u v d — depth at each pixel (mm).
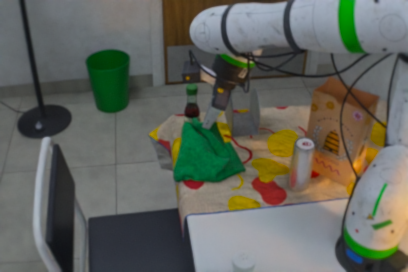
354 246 1103
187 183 1379
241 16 1028
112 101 2891
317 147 1376
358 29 852
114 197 2393
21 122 2836
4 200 2357
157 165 2583
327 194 1349
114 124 2860
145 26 2940
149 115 2933
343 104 1165
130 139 2752
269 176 1407
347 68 977
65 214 1333
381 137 1553
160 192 2425
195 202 1322
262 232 1243
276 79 3268
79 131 2805
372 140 1541
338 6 870
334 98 1269
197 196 1340
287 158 1469
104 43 2966
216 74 1269
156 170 2552
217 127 1441
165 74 3151
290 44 975
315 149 1282
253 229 1251
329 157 1364
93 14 2846
